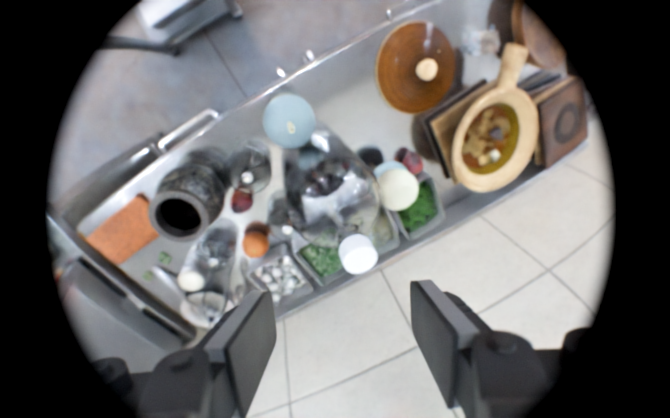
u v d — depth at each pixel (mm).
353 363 506
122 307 607
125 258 553
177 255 587
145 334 633
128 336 581
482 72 512
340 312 619
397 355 480
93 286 554
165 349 668
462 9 440
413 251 639
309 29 1122
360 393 453
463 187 659
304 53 711
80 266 542
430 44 447
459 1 431
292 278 630
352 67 463
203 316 676
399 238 680
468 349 53
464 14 445
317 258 628
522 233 541
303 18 1093
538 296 427
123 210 493
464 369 50
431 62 439
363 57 457
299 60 1183
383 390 439
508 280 480
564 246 466
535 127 494
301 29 1115
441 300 70
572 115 527
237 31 1065
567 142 565
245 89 1198
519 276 474
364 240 293
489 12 448
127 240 529
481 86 528
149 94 1109
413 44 442
